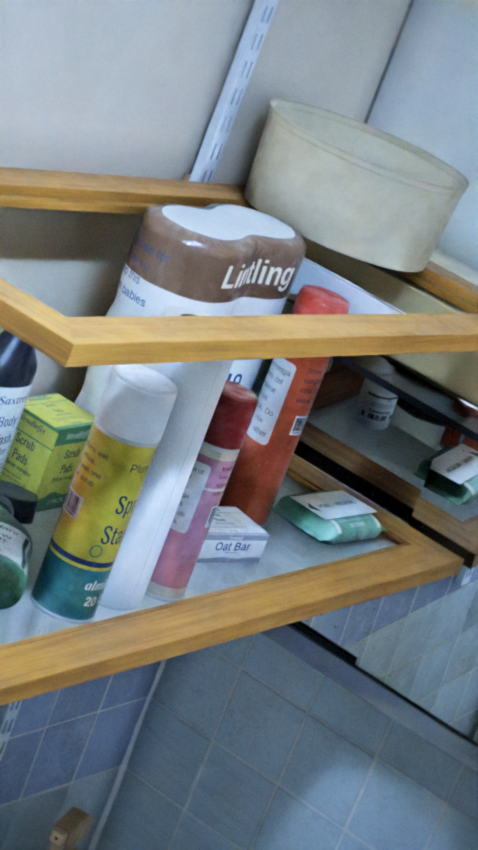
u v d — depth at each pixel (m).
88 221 2.457
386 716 2.874
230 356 1.995
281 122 2.491
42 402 2.347
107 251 2.513
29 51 2.238
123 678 2.989
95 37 2.312
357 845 2.912
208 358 1.967
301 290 2.439
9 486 2.271
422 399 2.653
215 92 2.533
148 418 2.068
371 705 2.885
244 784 2.999
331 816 2.930
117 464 2.079
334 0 2.637
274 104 2.572
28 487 2.323
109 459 2.079
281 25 2.574
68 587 2.119
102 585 2.135
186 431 2.135
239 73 2.511
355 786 2.906
